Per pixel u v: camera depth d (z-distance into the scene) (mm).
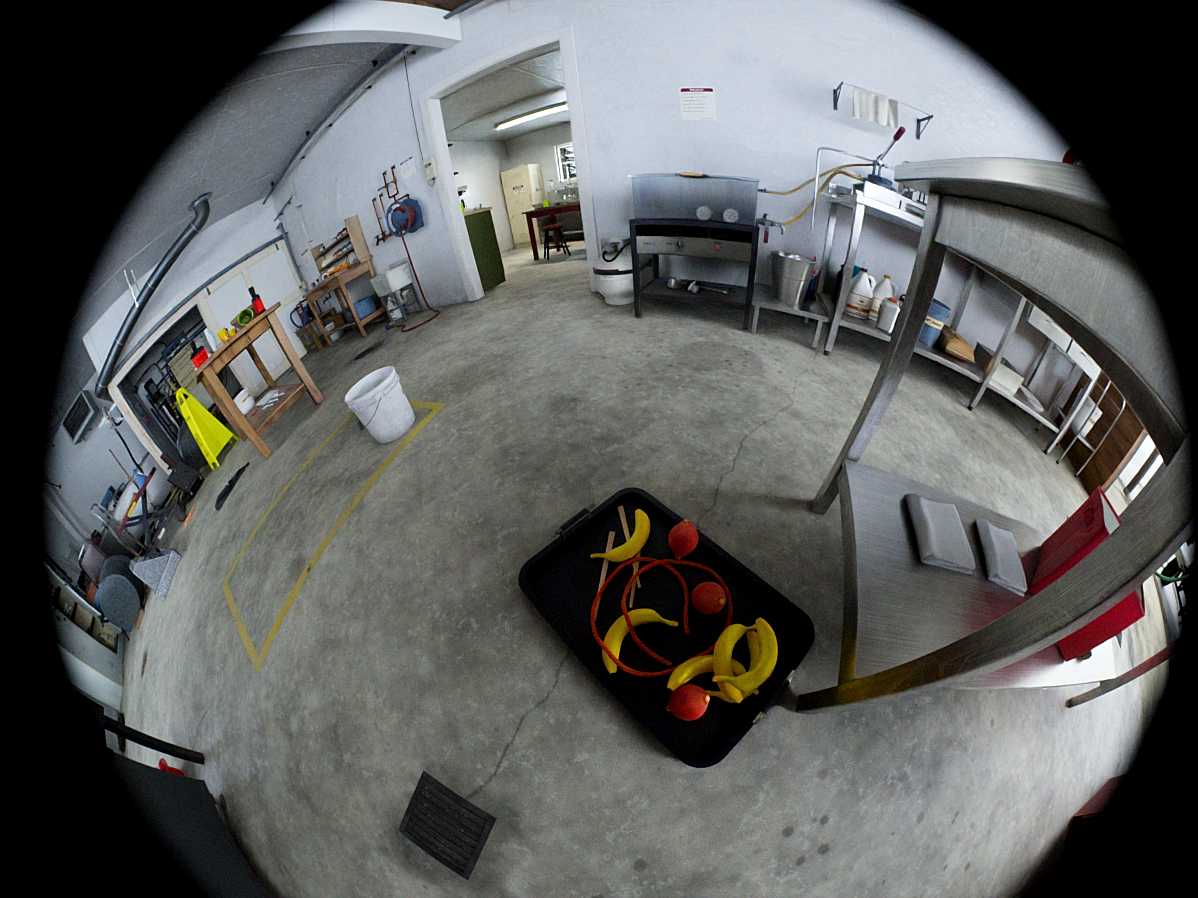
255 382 2511
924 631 375
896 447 945
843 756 428
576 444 1045
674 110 920
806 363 1323
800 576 701
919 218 596
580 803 444
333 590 756
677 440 1021
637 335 1553
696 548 763
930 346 1116
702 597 619
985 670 141
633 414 1121
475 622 696
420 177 1487
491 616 705
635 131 1099
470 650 653
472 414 1227
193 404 1154
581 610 691
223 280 1322
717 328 1579
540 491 932
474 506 918
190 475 1330
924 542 450
